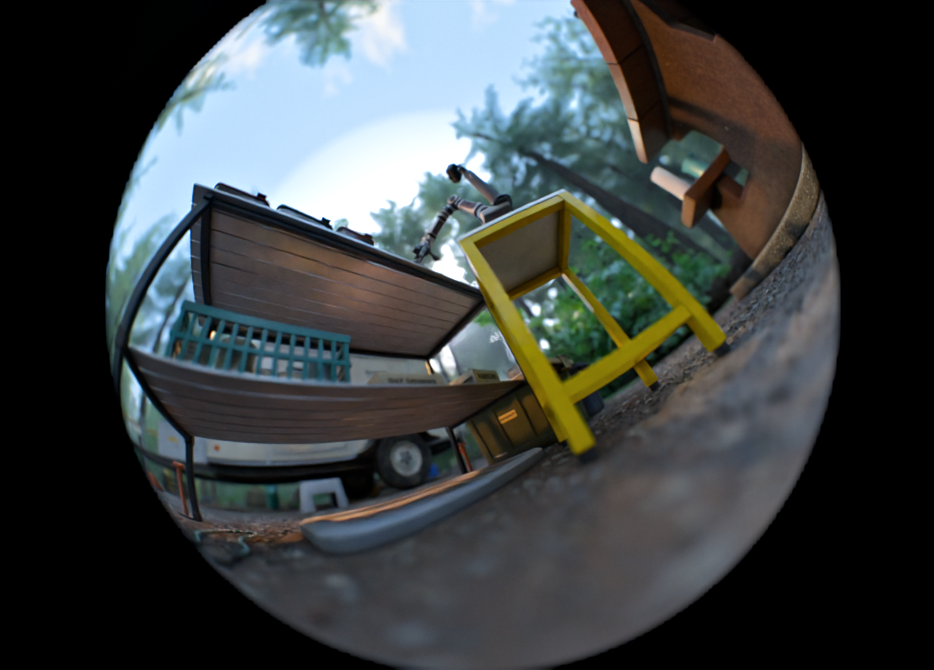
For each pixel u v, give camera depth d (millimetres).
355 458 1672
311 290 659
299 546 197
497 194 818
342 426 536
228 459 900
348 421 513
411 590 85
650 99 595
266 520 500
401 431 786
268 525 384
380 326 936
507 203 777
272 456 1189
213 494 2142
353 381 2208
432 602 70
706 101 379
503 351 27580
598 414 1060
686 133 628
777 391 65
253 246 461
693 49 211
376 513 380
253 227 428
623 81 534
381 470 1592
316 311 731
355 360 2400
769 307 221
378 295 801
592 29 375
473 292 986
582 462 290
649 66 463
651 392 578
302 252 552
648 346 340
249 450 1078
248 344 322
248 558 88
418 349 1198
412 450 1958
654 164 9779
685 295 354
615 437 343
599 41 414
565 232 714
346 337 515
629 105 637
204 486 1808
